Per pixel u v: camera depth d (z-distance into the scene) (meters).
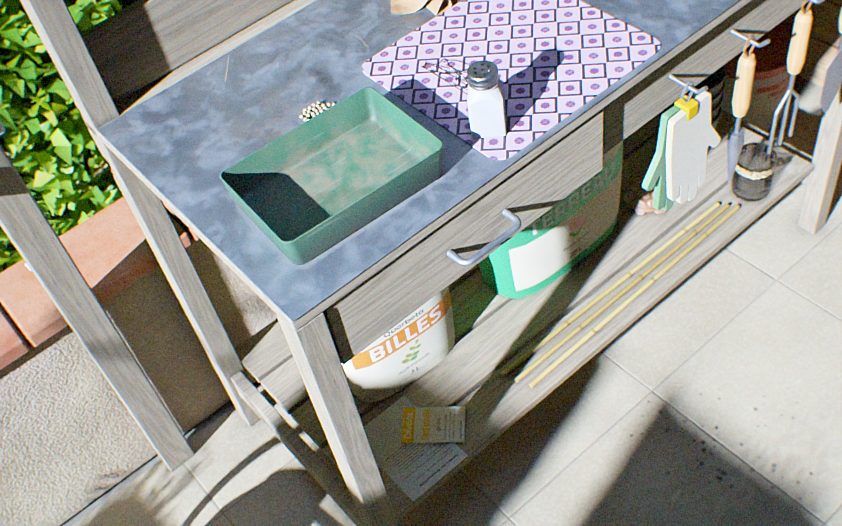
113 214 1.790
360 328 1.230
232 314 1.948
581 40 1.376
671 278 1.887
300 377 1.860
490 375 1.815
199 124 1.380
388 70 1.395
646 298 1.865
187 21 1.444
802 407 1.888
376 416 1.778
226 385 1.941
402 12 1.483
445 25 1.445
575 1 1.438
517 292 1.894
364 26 1.478
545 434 1.930
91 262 1.717
